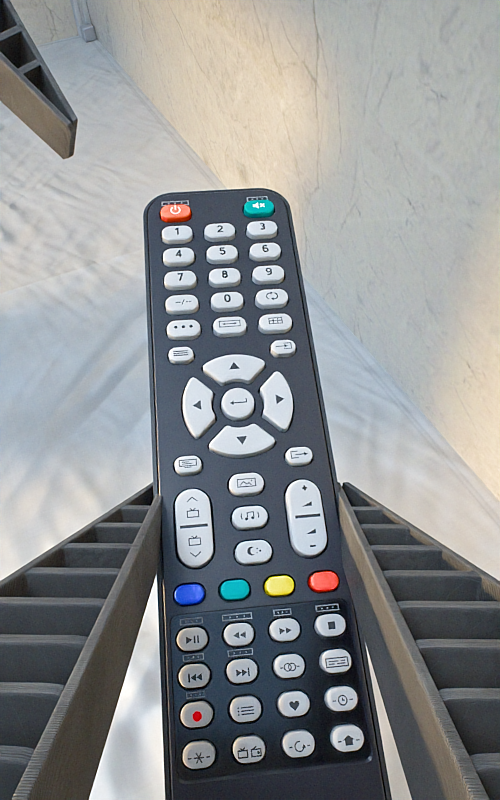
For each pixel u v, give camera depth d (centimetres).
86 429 37.9
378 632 10.1
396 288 34.2
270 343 16.7
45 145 65.1
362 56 29.3
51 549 11.6
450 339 31.0
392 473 33.9
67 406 39.4
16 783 6.5
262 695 13.0
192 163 59.8
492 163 23.9
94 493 34.7
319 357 40.5
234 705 12.7
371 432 36.0
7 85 16.3
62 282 48.4
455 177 26.2
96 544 11.9
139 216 54.1
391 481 33.6
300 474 15.1
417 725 7.8
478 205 25.5
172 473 15.0
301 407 15.9
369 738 12.7
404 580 10.6
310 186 39.7
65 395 40.0
